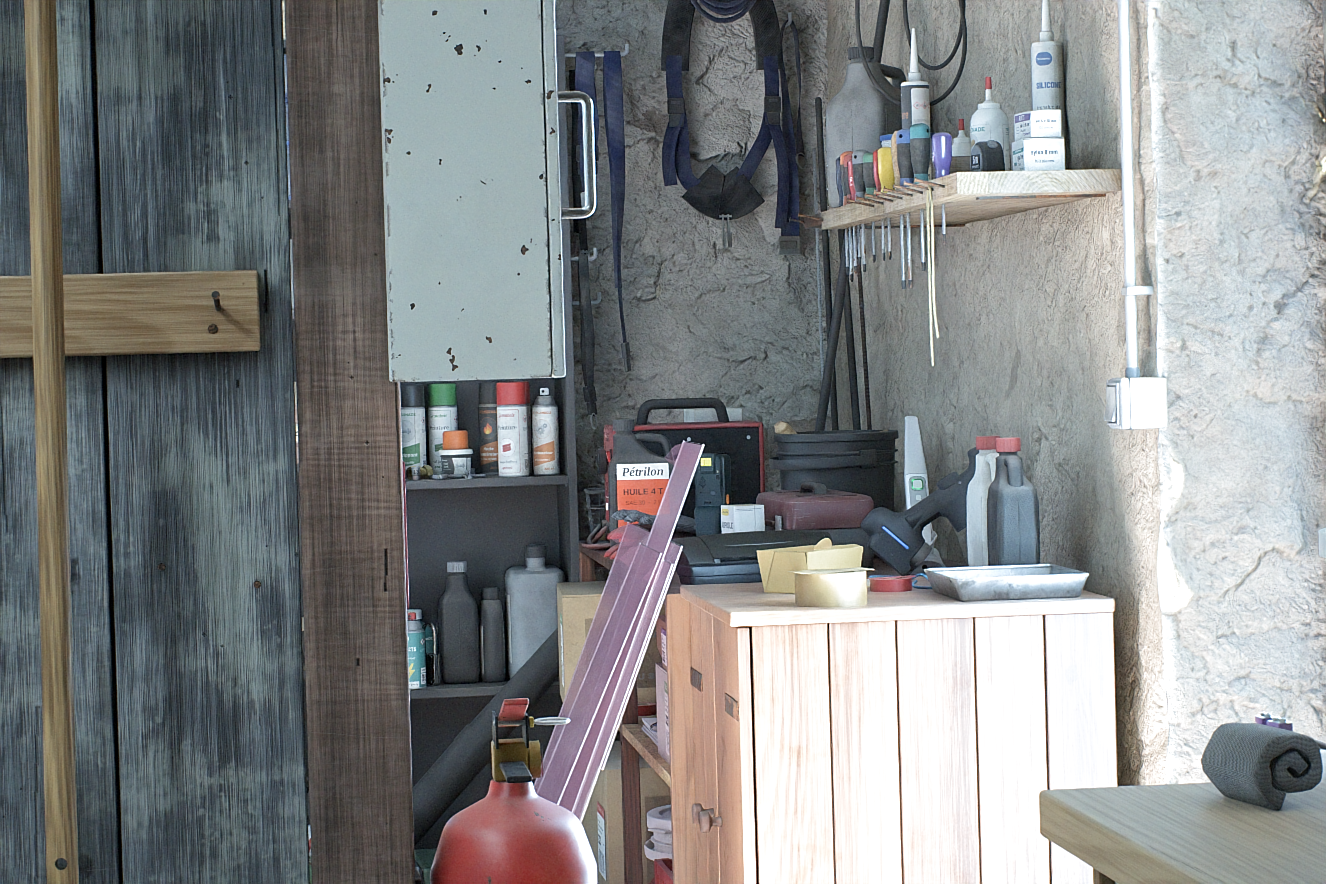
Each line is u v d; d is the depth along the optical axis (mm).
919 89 5469
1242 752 2201
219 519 2716
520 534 6853
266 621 2723
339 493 2722
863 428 6693
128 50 2699
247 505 2719
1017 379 5255
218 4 2707
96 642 2703
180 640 2714
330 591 2723
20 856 2699
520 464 6581
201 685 2717
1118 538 4629
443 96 2630
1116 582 4654
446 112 2630
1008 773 4482
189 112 2706
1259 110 4421
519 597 6617
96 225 2698
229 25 2708
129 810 2712
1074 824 2215
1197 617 4426
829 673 4457
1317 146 4431
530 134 2639
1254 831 2095
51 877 2509
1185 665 4426
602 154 6921
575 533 6578
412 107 2627
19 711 2697
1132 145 4434
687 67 6828
